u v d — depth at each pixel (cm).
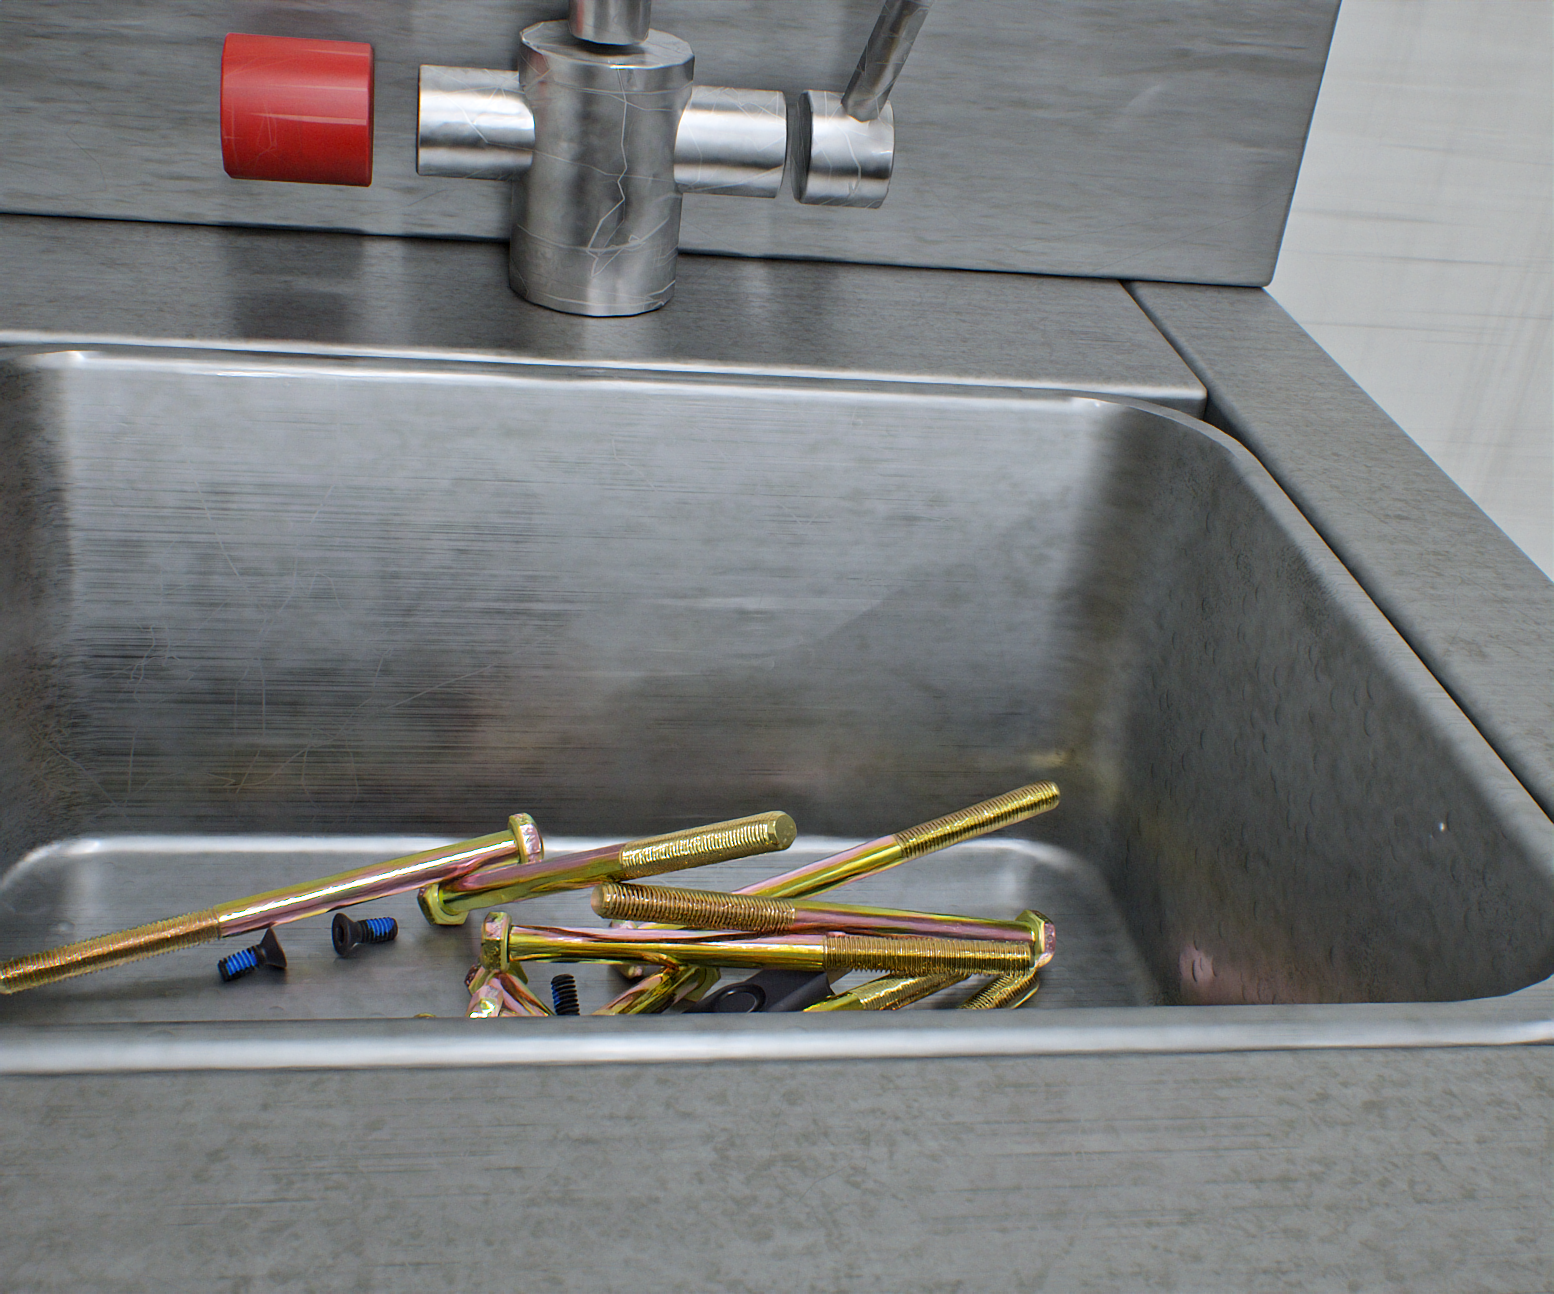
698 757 57.1
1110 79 58.6
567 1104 27.9
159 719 53.7
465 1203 26.1
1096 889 59.0
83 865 54.7
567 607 53.9
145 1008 50.1
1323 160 62.8
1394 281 65.4
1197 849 52.3
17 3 52.9
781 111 53.5
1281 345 58.6
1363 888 43.1
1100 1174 27.9
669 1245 25.9
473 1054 28.9
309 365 49.5
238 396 49.4
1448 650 43.0
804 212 59.2
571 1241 25.8
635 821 58.0
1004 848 60.3
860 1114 28.4
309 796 55.8
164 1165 26.1
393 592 52.9
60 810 54.4
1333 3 58.4
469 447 51.0
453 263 56.6
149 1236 25.0
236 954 52.3
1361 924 43.1
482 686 54.8
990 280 60.7
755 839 44.5
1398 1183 28.5
